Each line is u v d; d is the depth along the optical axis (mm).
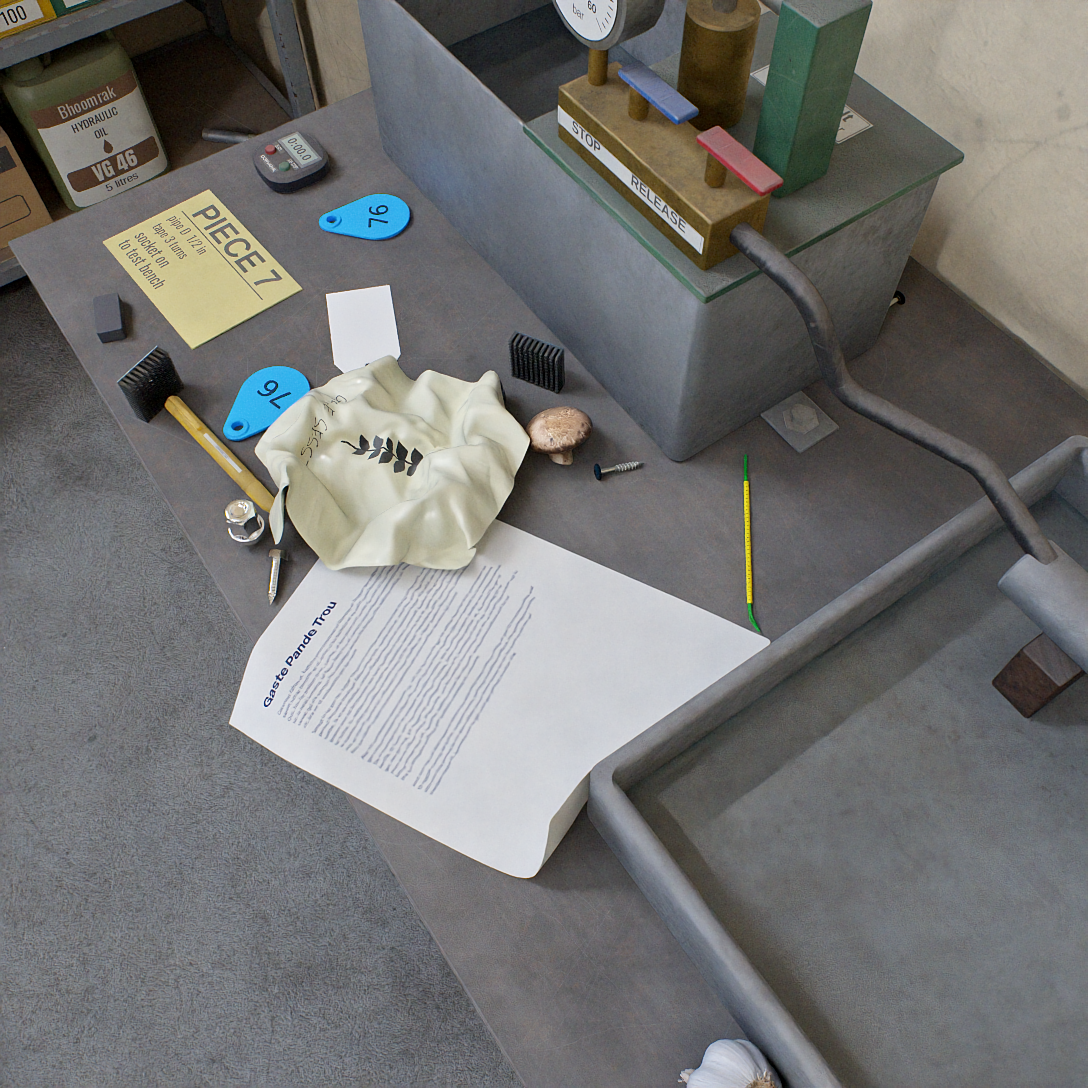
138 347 806
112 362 798
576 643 676
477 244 842
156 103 1951
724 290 595
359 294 832
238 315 820
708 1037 558
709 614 686
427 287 837
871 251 679
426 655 672
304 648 675
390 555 676
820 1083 485
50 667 1541
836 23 537
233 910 1364
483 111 713
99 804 1437
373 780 630
